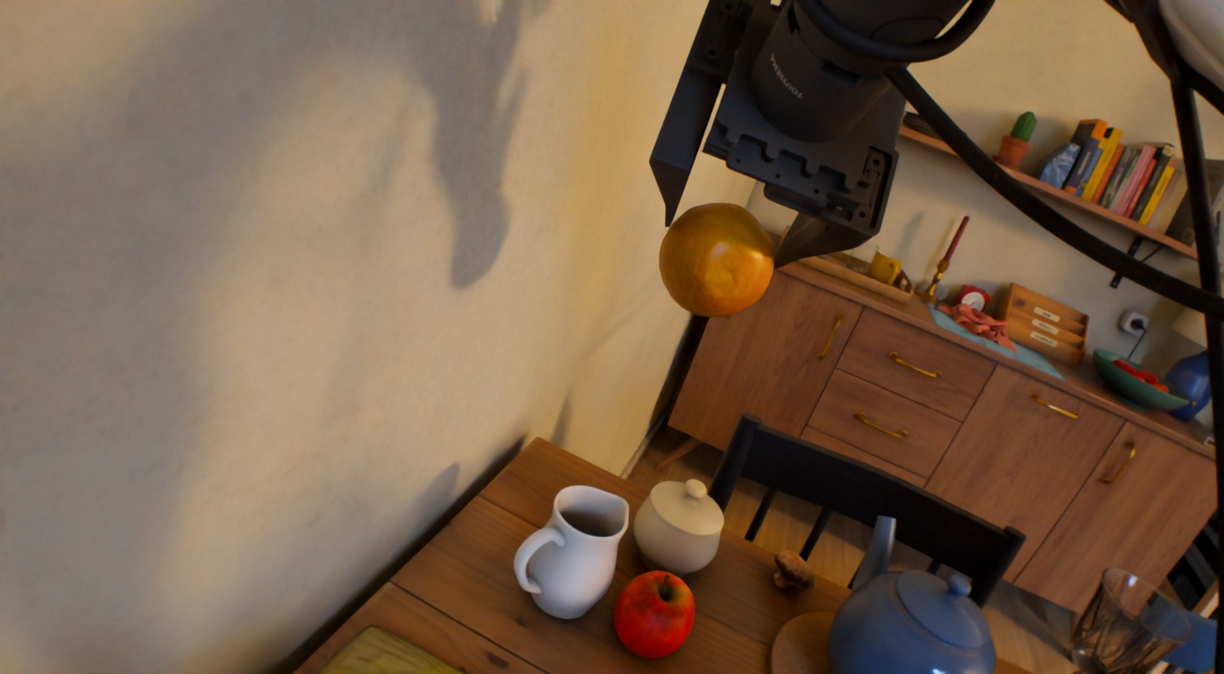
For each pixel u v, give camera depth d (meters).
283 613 0.404
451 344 0.482
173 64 0.195
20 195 0.165
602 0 0.479
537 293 0.612
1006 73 1.811
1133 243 1.805
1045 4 1.718
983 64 1.826
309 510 0.388
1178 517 1.575
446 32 0.324
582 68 0.498
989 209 1.936
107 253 0.200
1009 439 1.690
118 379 0.223
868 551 0.595
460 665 0.460
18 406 0.188
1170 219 1.751
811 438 1.887
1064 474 1.661
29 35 0.148
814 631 0.589
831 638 0.517
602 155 0.624
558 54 0.450
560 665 0.487
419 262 0.393
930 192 1.984
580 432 1.091
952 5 0.198
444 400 0.512
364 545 0.481
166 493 0.268
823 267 1.825
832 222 0.309
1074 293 1.911
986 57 1.818
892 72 0.234
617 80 0.578
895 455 1.814
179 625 0.307
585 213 0.647
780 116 0.284
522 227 0.516
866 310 1.731
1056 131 1.806
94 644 0.254
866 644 0.477
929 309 1.838
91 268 0.197
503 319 0.558
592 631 0.526
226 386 0.280
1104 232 1.832
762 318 1.836
